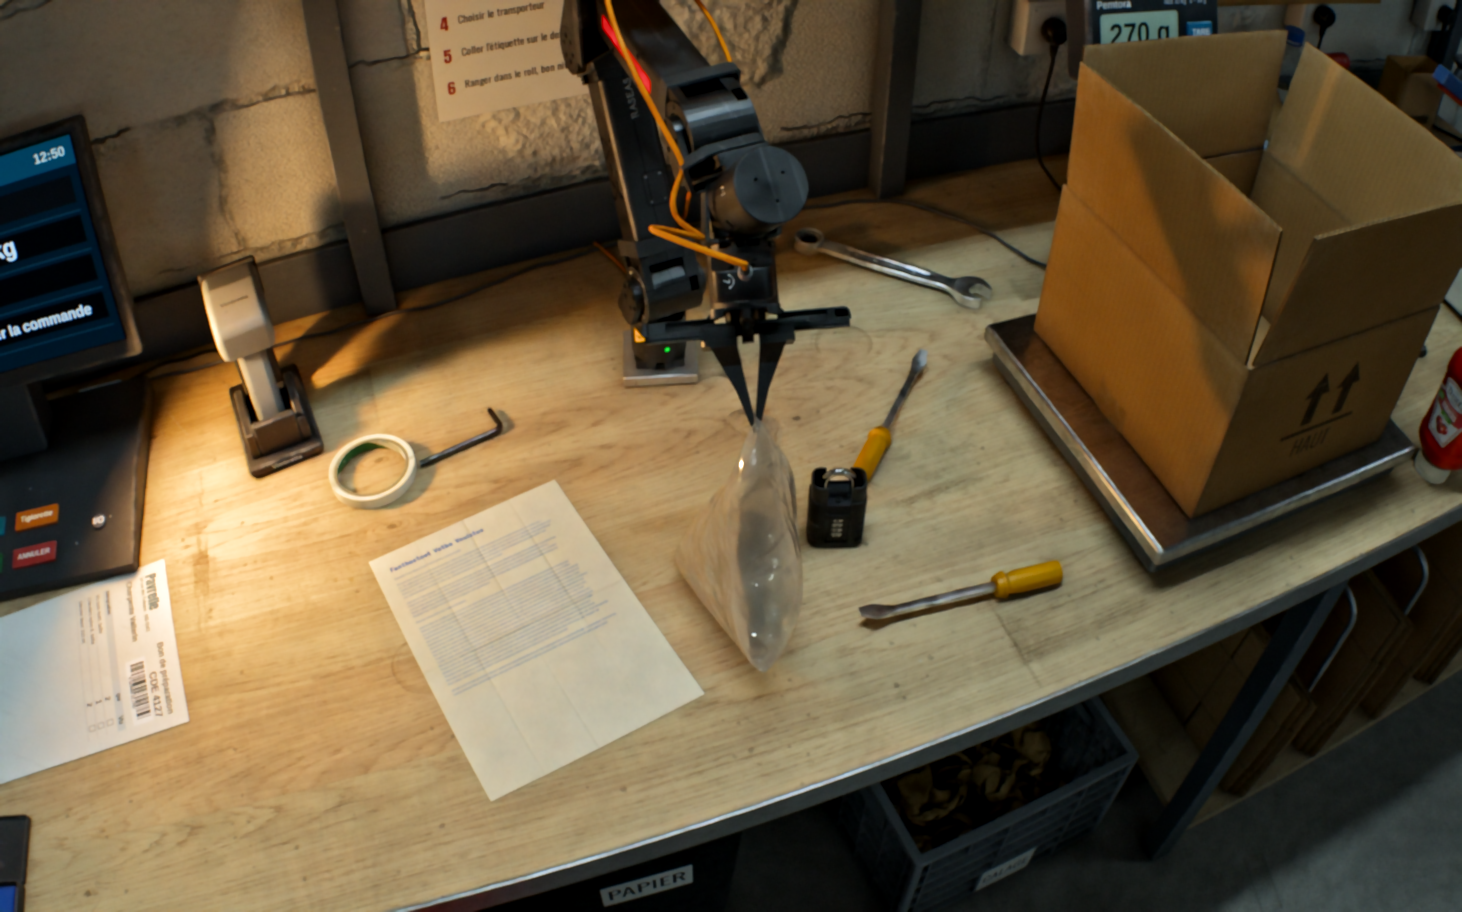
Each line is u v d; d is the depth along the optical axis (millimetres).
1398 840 1766
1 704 926
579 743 944
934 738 954
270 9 1074
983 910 1728
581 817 896
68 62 1004
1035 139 1542
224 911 810
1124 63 1029
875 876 1721
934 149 1536
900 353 1300
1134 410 1090
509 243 1388
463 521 1115
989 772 1723
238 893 823
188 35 1051
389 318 1337
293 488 1141
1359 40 1707
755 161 855
